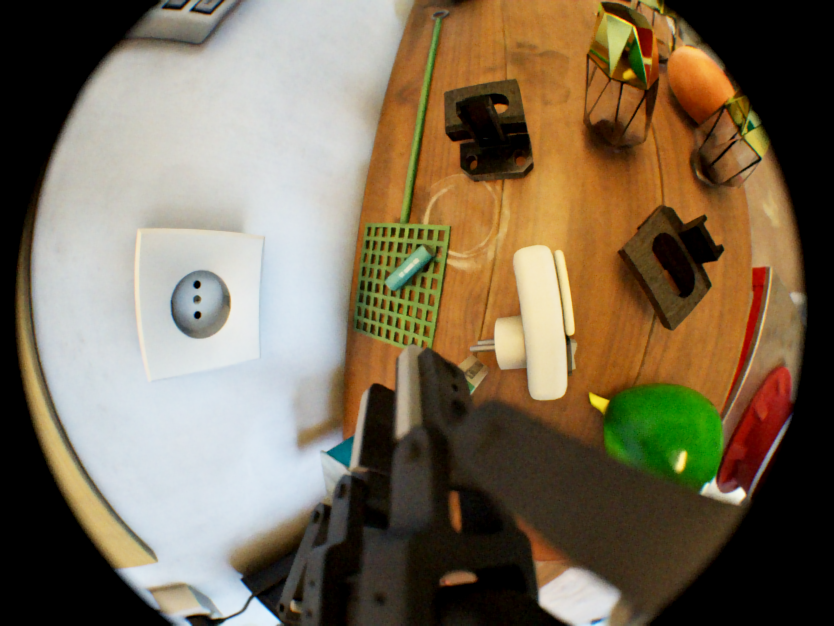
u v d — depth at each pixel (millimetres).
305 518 252
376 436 72
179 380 120
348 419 289
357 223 253
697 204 84
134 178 65
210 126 98
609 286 139
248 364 175
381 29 172
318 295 230
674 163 89
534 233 166
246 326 132
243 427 173
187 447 121
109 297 67
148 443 89
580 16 78
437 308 208
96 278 56
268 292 182
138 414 85
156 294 79
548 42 117
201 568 85
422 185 211
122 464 59
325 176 201
